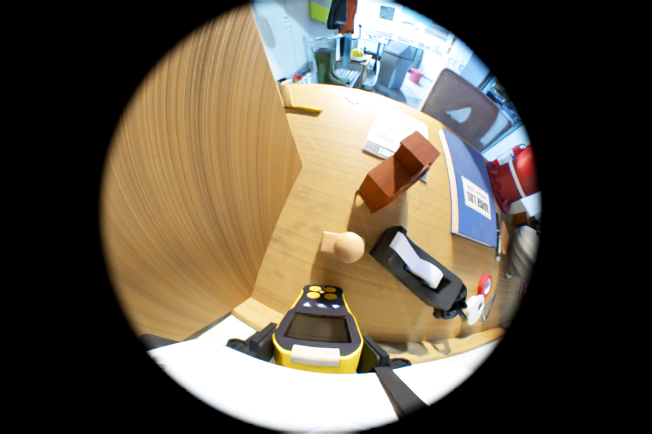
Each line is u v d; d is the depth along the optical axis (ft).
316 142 0.745
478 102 0.392
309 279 0.565
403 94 4.346
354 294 0.532
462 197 0.523
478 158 0.583
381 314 0.490
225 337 0.256
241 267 0.420
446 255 0.523
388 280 0.533
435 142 0.711
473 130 0.697
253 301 0.525
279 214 0.637
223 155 0.221
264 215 0.495
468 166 0.570
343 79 2.669
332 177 0.678
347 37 1.631
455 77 0.369
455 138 0.639
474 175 0.549
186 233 0.178
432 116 0.895
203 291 0.234
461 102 0.533
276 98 0.283
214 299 0.280
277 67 1.434
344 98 0.865
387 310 0.493
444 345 0.301
